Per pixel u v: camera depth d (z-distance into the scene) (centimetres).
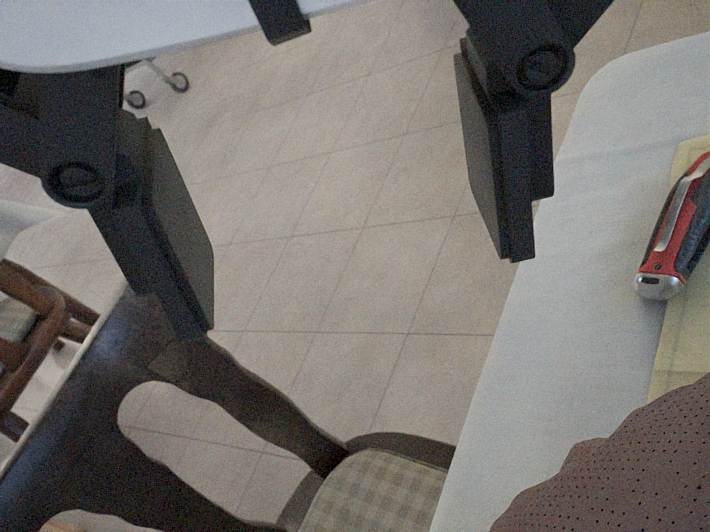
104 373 94.5
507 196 16.3
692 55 62.9
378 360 186.9
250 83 343.8
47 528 204.8
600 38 200.2
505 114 15.0
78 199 15.4
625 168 60.7
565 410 52.1
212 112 354.7
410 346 182.3
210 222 291.9
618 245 56.9
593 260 57.6
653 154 59.7
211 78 381.0
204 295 17.8
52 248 393.1
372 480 98.6
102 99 14.0
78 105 14.0
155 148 16.8
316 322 212.2
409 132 235.2
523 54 14.5
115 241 16.6
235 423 210.8
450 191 205.5
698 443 31.6
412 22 273.8
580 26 15.0
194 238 18.2
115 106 14.1
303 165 268.5
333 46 307.1
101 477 95.2
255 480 192.3
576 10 14.8
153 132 17.3
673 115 60.6
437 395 168.2
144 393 252.2
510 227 16.8
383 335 190.8
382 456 100.3
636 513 30.9
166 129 382.8
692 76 61.6
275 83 325.2
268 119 309.6
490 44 14.3
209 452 211.2
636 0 199.3
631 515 31.0
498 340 59.3
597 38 201.0
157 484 98.5
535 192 17.3
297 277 231.2
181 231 17.2
